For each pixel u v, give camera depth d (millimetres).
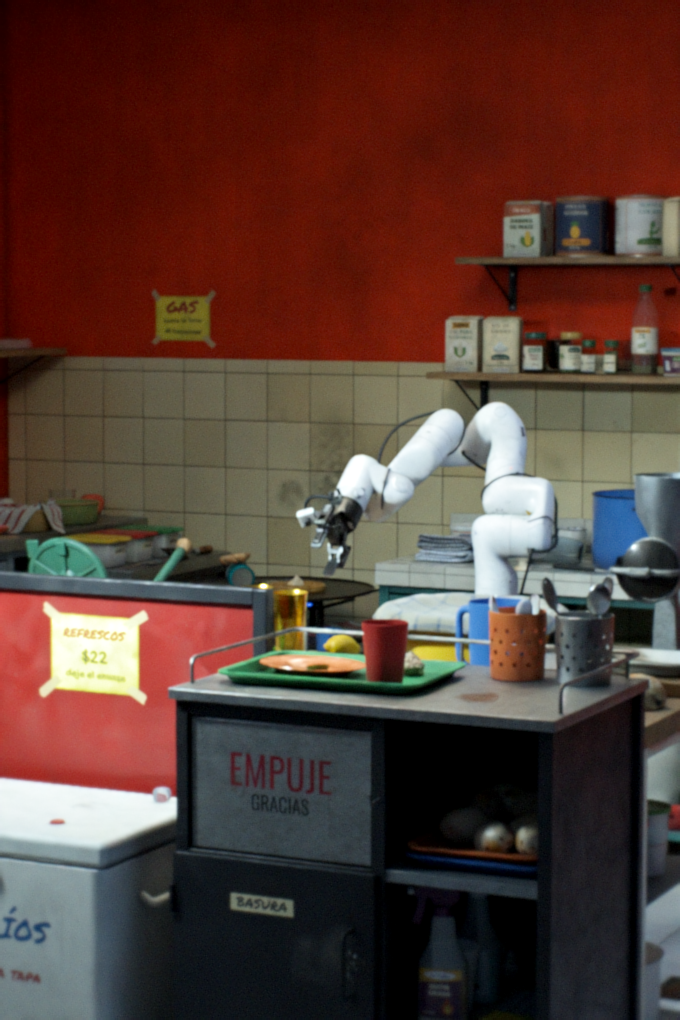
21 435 8096
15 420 8101
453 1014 4078
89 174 7897
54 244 7979
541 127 7195
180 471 7837
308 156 7542
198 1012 4186
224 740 4146
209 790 4168
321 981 4072
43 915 4280
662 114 7027
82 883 4237
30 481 8096
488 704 4002
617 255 6969
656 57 7021
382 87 7411
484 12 7244
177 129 7739
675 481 4821
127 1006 4309
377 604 7564
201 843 4184
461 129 7308
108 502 7967
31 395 8065
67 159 7929
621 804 4223
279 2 7541
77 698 4774
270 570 7721
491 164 7275
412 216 7403
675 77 7001
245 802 4138
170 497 7861
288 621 4965
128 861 4292
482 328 7179
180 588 4632
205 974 4173
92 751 4769
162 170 7776
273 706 4076
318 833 4081
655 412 7110
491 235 7294
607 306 7151
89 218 7911
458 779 4322
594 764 4088
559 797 3942
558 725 3868
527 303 7261
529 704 4003
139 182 7817
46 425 8049
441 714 3939
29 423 8078
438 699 4050
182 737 4174
